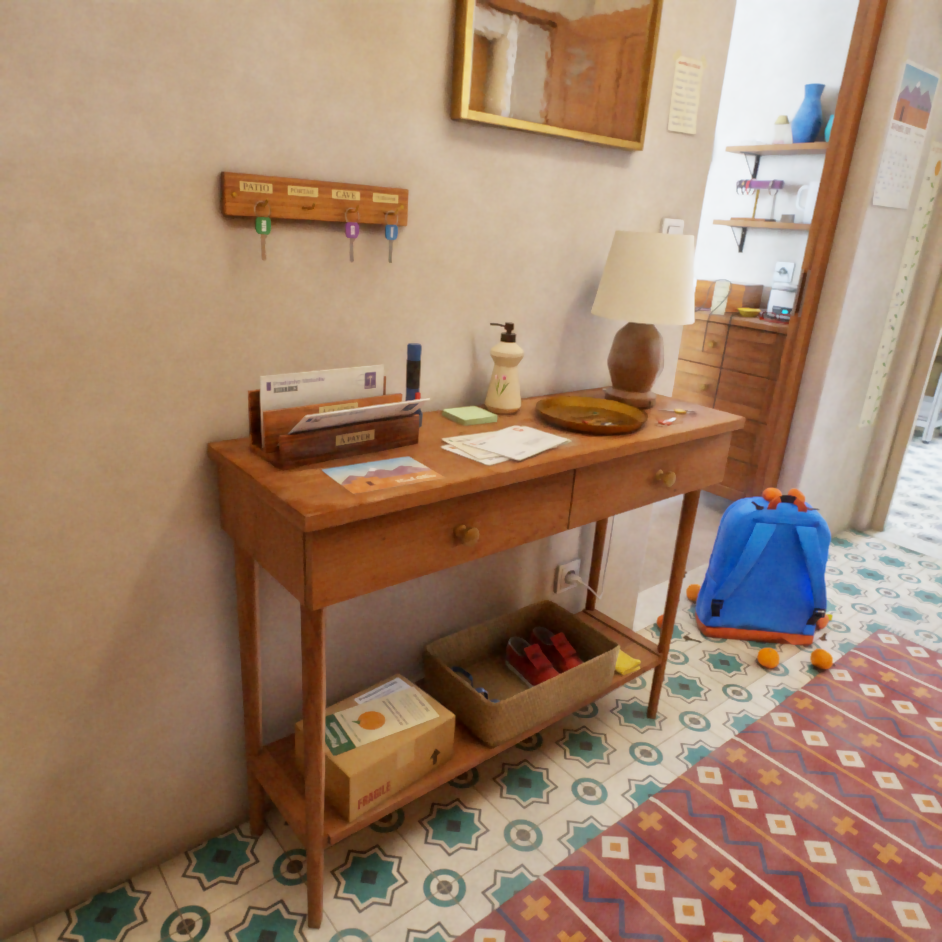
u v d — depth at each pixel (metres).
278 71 1.022
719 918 1.273
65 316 0.944
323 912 1.239
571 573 1.845
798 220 3.037
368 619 1.454
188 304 1.040
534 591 1.783
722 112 3.217
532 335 1.507
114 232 0.951
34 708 1.075
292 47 1.024
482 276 1.373
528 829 1.438
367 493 0.959
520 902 1.277
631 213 1.588
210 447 1.104
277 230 1.090
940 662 2.114
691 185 1.693
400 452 1.133
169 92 0.942
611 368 1.519
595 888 1.314
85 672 1.108
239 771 1.360
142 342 1.015
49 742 1.106
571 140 1.412
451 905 1.267
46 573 1.027
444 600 1.582
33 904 1.171
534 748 1.660
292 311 1.146
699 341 3.012
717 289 2.940
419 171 1.216
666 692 1.896
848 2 2.755
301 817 1.188
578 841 1.418
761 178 3.130
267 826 1.402
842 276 2.376
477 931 1.220
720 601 2.104
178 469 1.105
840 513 2.963
